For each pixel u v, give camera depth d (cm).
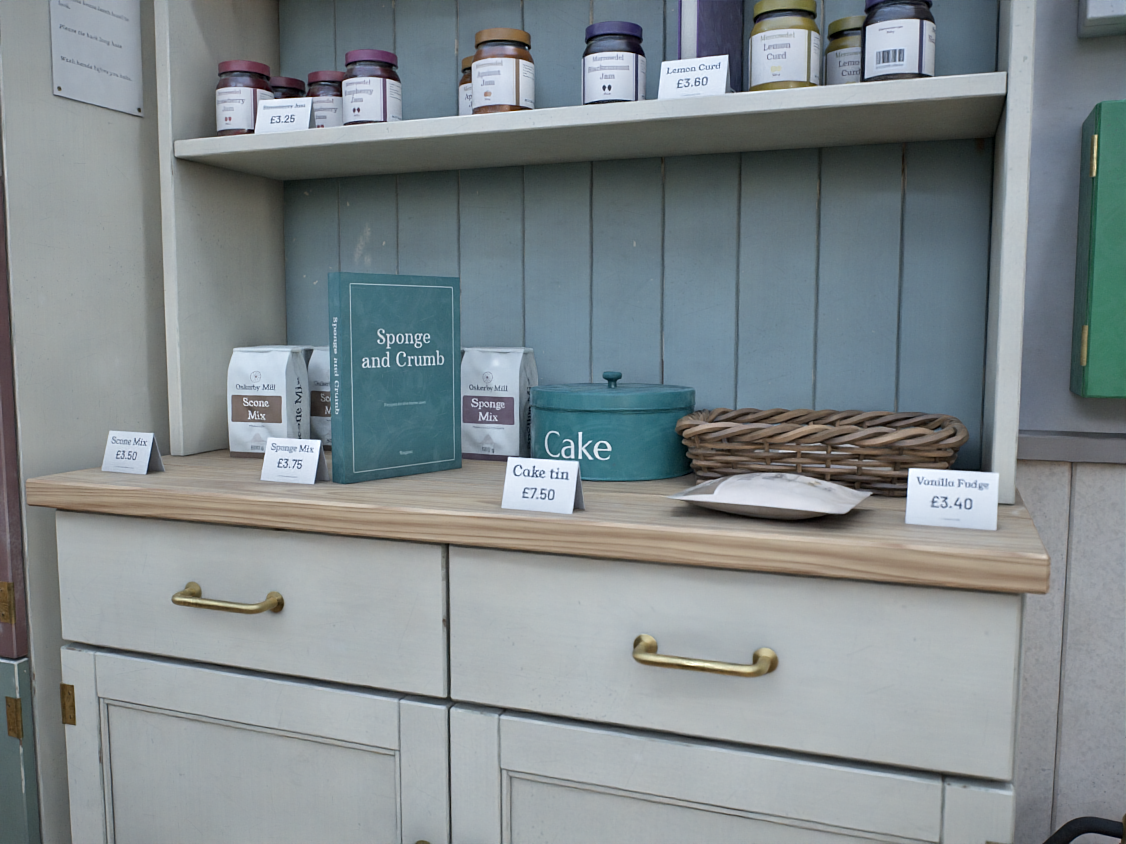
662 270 132.1
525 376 128.8
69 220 123.6
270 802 109.8
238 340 143.8
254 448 131.9
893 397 122.9
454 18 139.0
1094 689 122.0
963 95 95.8
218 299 139.4
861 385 124.1
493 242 140.1
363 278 110.5
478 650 97.6
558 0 133.4
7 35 114.3
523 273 139.2
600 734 93.8
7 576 118.0
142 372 136.1
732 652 88.4
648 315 133.1
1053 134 121.8
